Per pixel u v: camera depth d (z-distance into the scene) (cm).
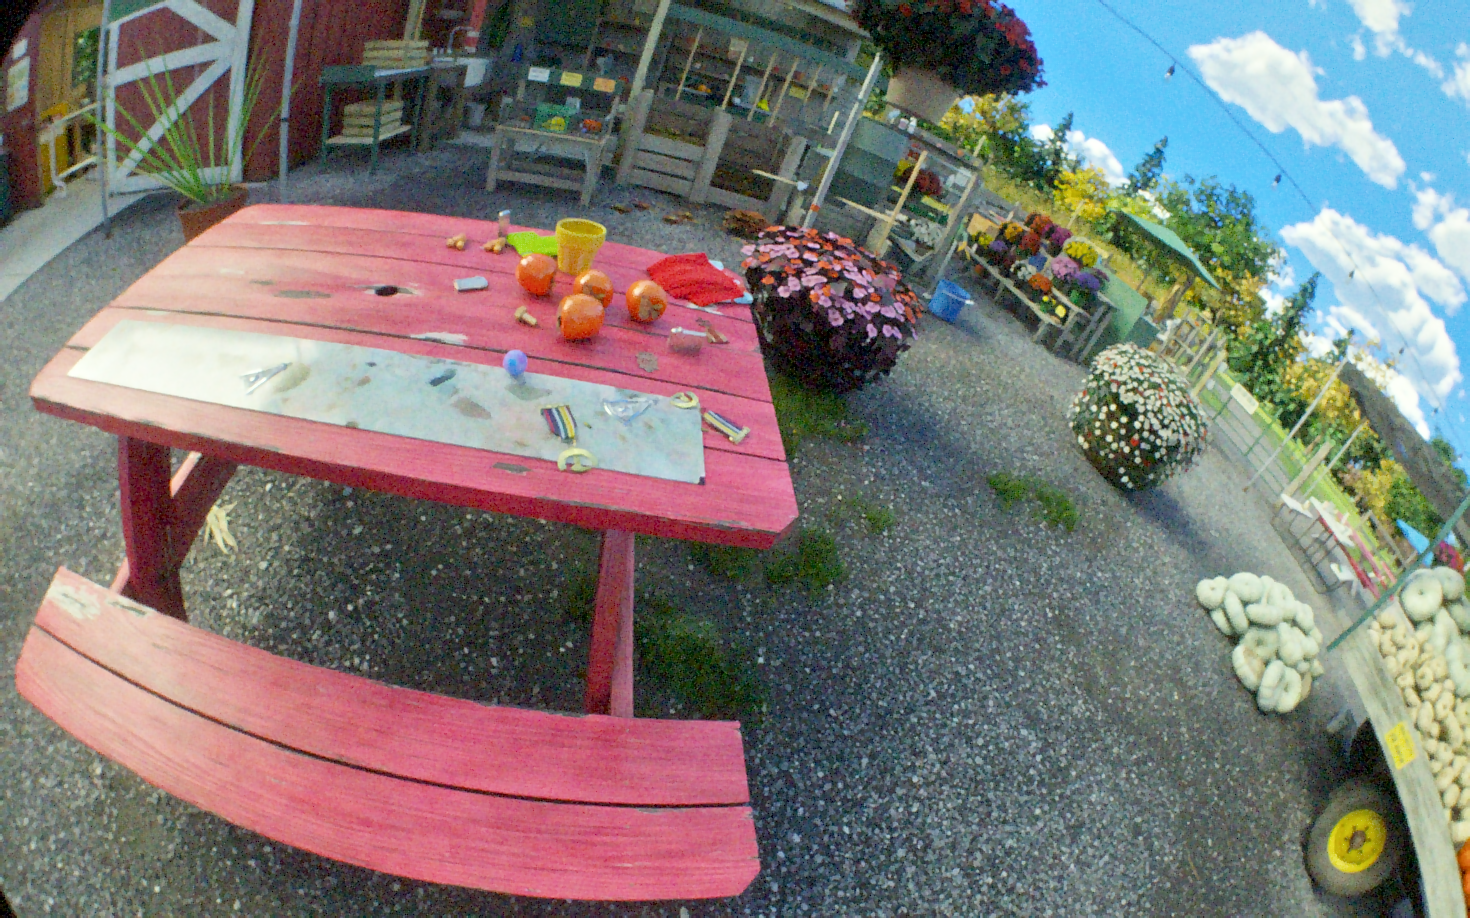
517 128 283.9
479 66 382.5
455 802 53.8
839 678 135.8
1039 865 106.0
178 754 34.0
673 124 428.0
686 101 543.8
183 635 45.4
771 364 247.1
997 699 146.9
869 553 176.2
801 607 149.6
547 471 59.9
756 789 105.7
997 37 117.2
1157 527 291.0
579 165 423.0
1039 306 514.5
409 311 72.0
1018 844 110.2
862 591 162.3
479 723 63.5
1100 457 302.4
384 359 61.9
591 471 62.5
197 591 75.6
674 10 358.4
